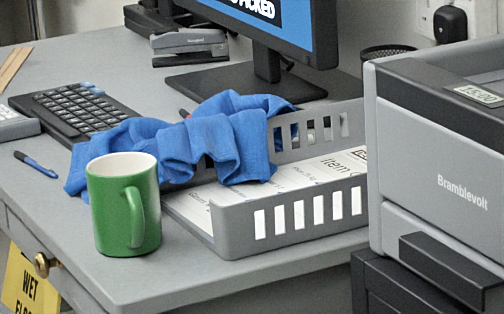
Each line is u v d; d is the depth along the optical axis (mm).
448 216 1317
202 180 1758
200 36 2267
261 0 1993
